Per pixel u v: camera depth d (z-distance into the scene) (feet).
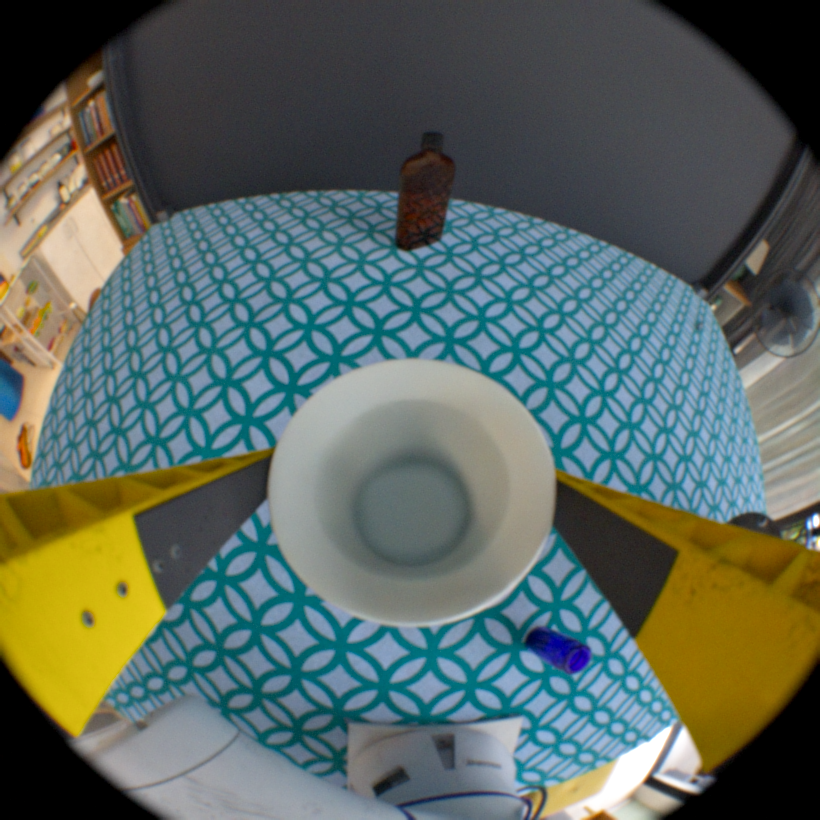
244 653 0.753
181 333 1.262
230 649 0.749
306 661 0.781
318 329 1.318
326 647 0.816
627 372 1.399
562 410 1.261
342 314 1.361
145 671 0.575
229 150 1.375
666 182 1.215
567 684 0.768
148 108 0.689
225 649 0.744
